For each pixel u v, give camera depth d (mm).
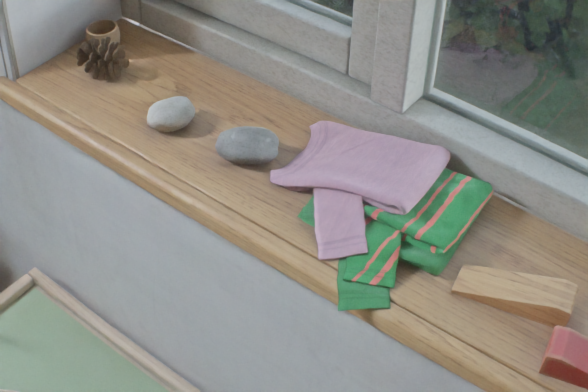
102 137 955
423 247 819
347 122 1036
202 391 1214
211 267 979
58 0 1042
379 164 885
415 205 852
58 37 1075
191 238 971
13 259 1447
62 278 1329
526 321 769
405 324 767
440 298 789
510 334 757
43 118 995
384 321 777
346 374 923
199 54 1087
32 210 1250
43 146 1094
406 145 909
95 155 958
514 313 774
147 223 1021
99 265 1194
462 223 827
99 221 1109
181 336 1146
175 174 912
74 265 1260
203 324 1079
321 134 955
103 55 1024
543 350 743
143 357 1233
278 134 966
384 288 795
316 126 962
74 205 1133
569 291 759
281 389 1045
